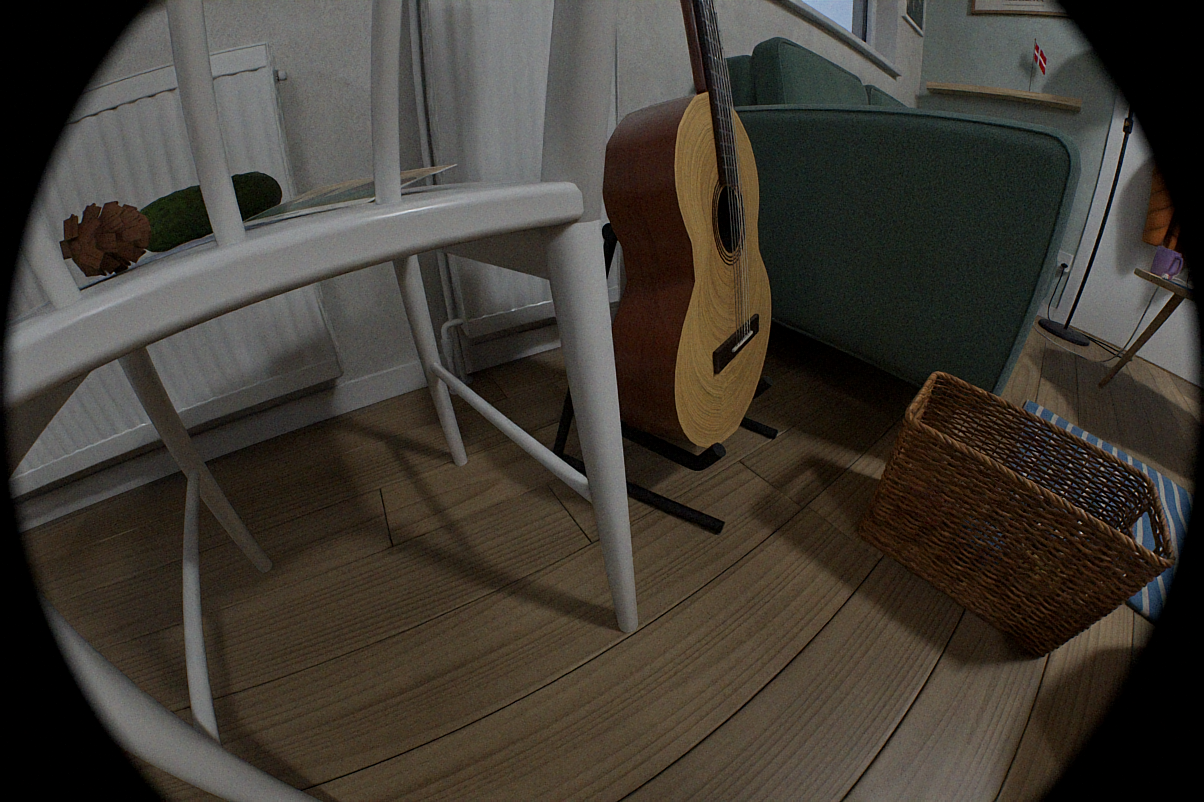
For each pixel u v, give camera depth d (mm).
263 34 406
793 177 650
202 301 93
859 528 508
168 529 482
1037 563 284
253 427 689
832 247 639
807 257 691
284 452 684
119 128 293
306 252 114
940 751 245
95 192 306
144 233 141
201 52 68
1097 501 307
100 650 274
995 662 303
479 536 535
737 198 449
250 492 582
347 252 125
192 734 115
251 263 101
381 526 542
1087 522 230
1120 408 709
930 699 293
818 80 748
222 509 379
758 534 525
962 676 303
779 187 684
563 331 236
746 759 284
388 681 349
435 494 604
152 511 510
